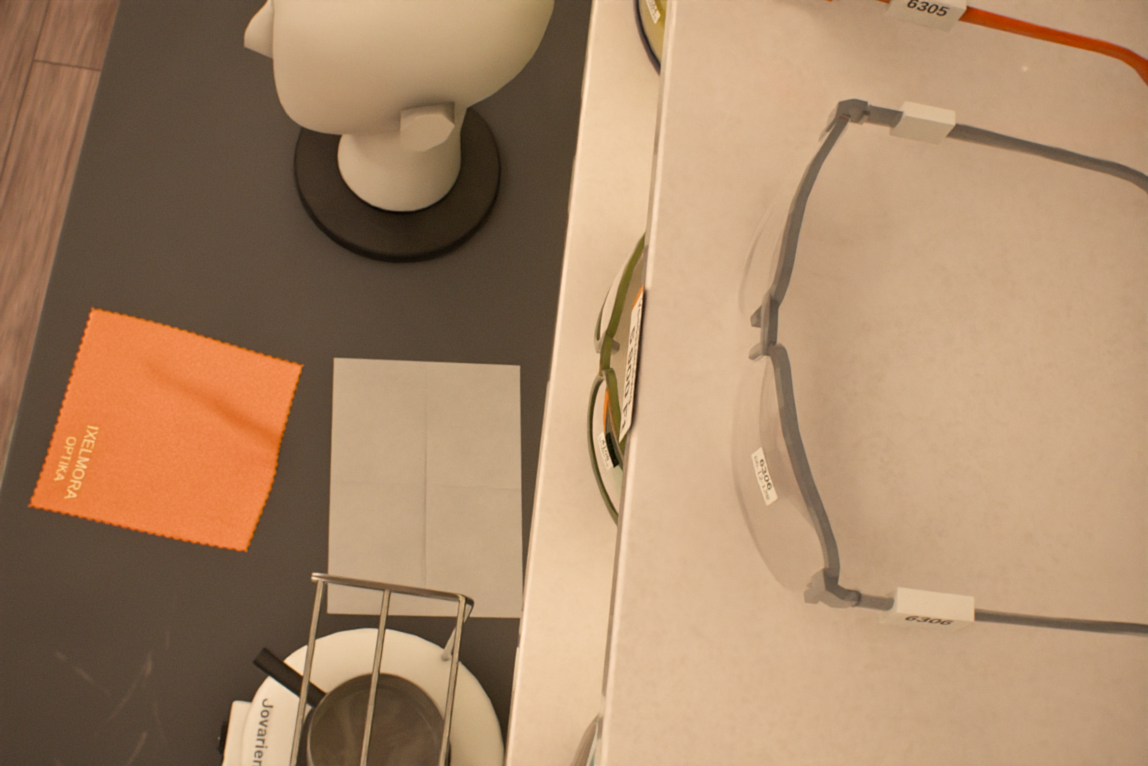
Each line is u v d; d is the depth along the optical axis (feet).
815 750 1.532
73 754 3.350
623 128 2.576
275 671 3.149
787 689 1.549
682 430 1.626
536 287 3.907
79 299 3.708
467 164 3.937
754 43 1.804
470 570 3.635
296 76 3.298
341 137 3.887
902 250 1.741
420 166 3.697
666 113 1.754
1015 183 1.796
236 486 3.613
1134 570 1.652
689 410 1.635
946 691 1.574
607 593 2.304
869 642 1.579
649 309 1.667
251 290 3.786
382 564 3.607
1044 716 1.580
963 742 1.558
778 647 1.562
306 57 3.205
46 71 7.160
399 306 3.832
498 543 3.667
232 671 3.469
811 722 1.541
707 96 1.769
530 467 3.745
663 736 1.514
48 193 6.957
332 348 3.768
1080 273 1.768
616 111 2.585
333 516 3.627
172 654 3.461
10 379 6.639
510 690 3.554
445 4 3.077
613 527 2.340
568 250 2.486
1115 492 1.680
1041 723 1.577
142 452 3.605
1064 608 1.625
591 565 2.315
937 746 1.552
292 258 3.831
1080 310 1.751
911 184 1.772
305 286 3.811
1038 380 1.712
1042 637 1.610
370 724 2.826
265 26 3.315
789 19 1.823
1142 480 1.691
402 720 3.353
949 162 1.791
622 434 1.648
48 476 3.550
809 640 1.570
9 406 6.598
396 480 3.681
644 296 1.678
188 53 3.978
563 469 2.359
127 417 3.627
